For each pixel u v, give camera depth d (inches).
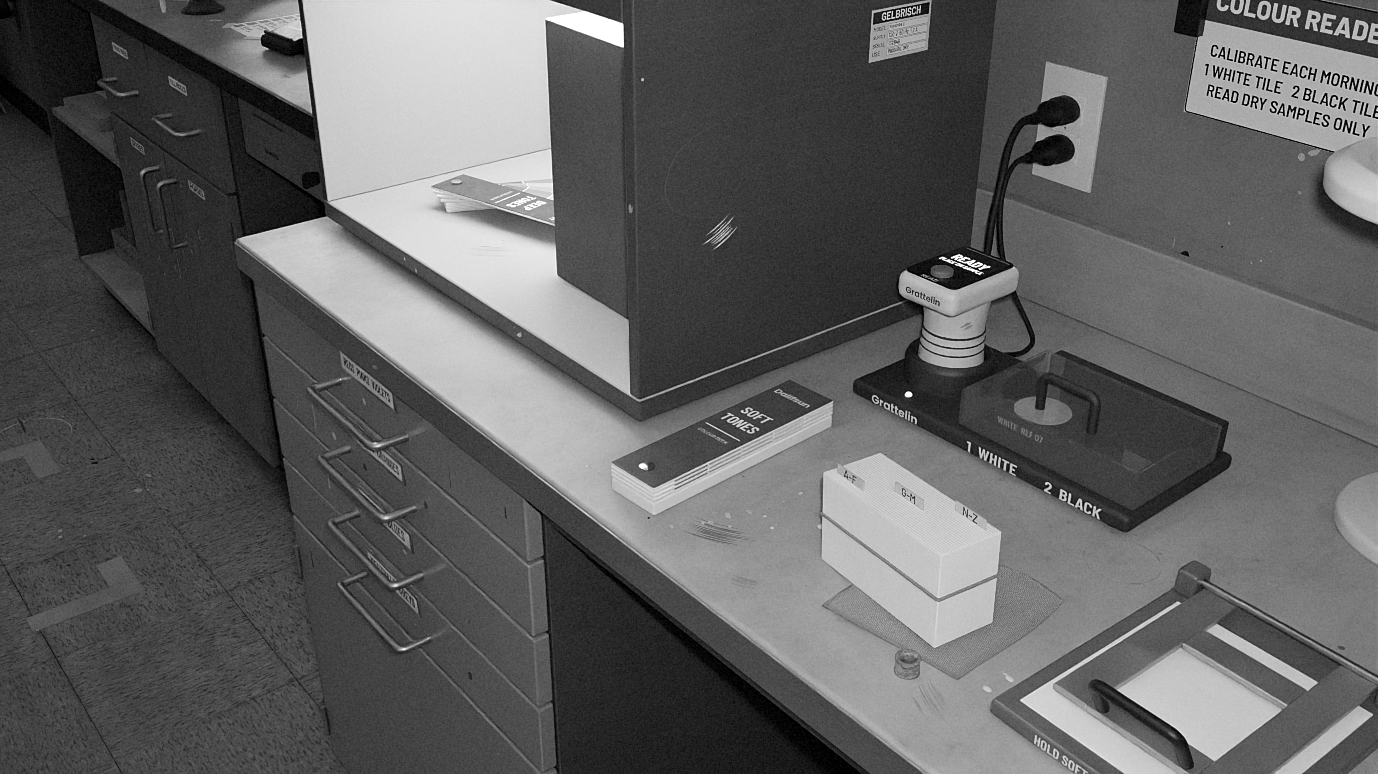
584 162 49.51
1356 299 44.21
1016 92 52.81
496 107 64.89
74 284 142.24
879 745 32.61
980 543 34.29
